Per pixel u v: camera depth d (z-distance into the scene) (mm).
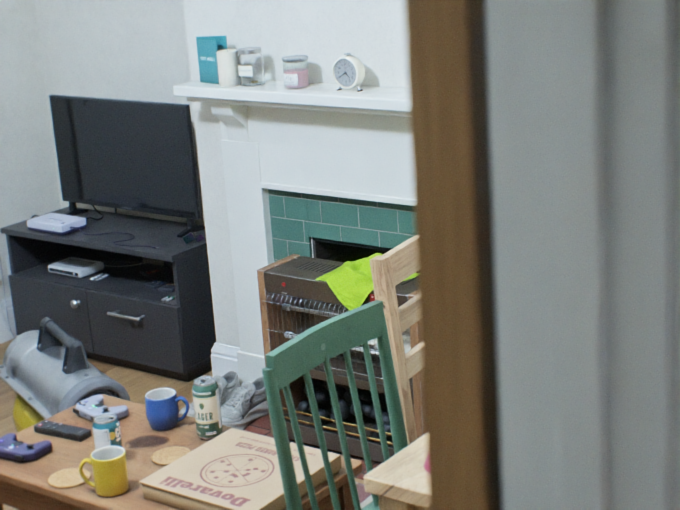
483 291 929
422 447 2446
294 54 4181
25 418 4283
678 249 823
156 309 4789
